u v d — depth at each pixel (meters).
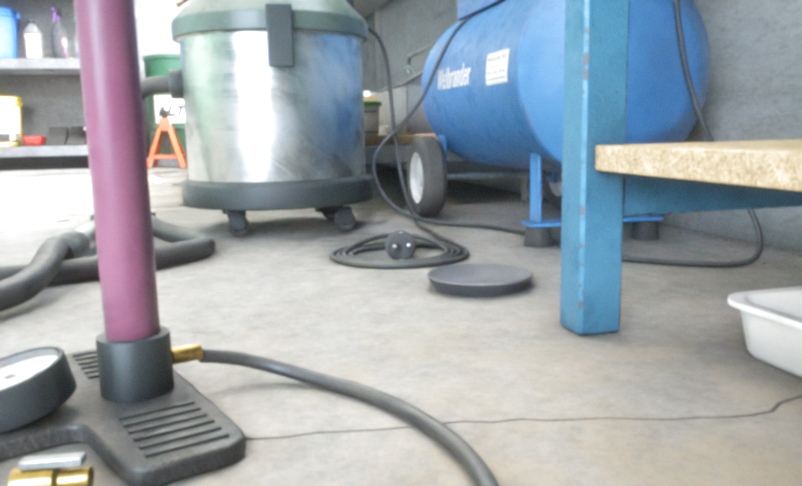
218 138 1.184
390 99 1.354
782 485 0.356
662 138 0.992
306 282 0.856
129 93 0.434
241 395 0.494
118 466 0.375
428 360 0.560
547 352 0.574
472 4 1.319
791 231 1.003
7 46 3.673
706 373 0.518
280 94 1.160
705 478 0.365
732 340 0.595
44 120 4.017
